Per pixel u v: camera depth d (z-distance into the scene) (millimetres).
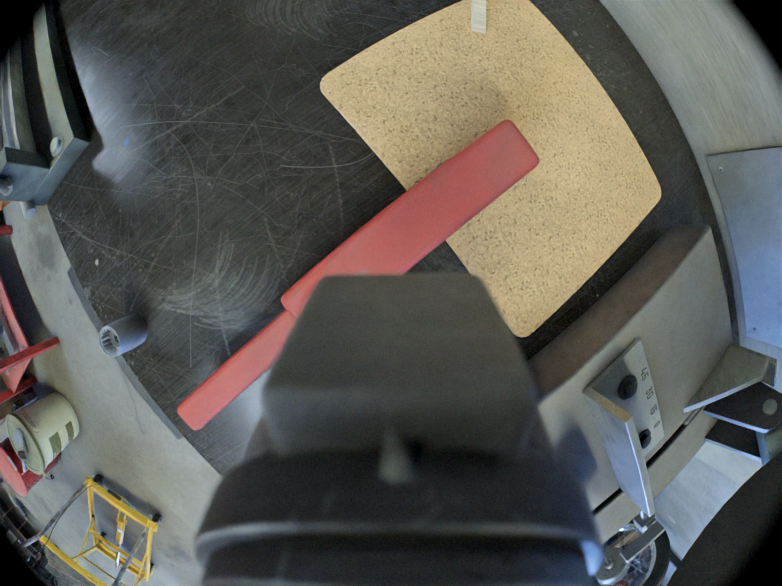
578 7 266
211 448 304
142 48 233
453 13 258
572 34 272
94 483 1097
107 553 1139
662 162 304
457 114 276
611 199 300
